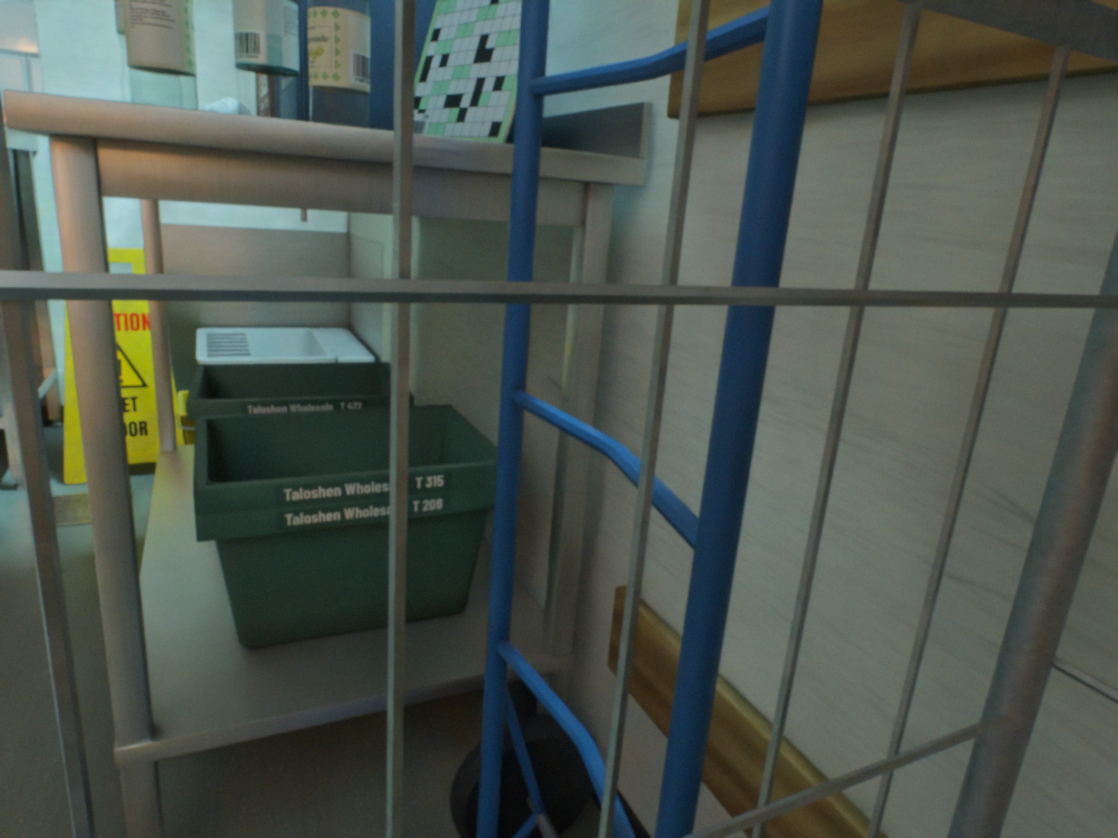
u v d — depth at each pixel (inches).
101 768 41.45
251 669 37.30
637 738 37.53
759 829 11.99
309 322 105.14
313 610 39.34
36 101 23.36
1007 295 10.69
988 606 19.84
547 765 36.55
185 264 96.48
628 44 34.76
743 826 11.48
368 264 92.88
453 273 61.33
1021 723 14.44
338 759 43.47
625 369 36.64
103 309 26.71
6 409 72.70
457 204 31.30
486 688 32.16
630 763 38.33
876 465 22.98
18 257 5.57
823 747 25.69
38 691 47.06
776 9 13.35
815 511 10.46
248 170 27.64
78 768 6.80
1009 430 19.06
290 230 100.64
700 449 31.31
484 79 32.01
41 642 51.87
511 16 31.42
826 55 22.84
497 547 30.15
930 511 21.31
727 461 15.57
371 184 29.62
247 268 99.74
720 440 15.55
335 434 46.93
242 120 25.90
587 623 42.03
